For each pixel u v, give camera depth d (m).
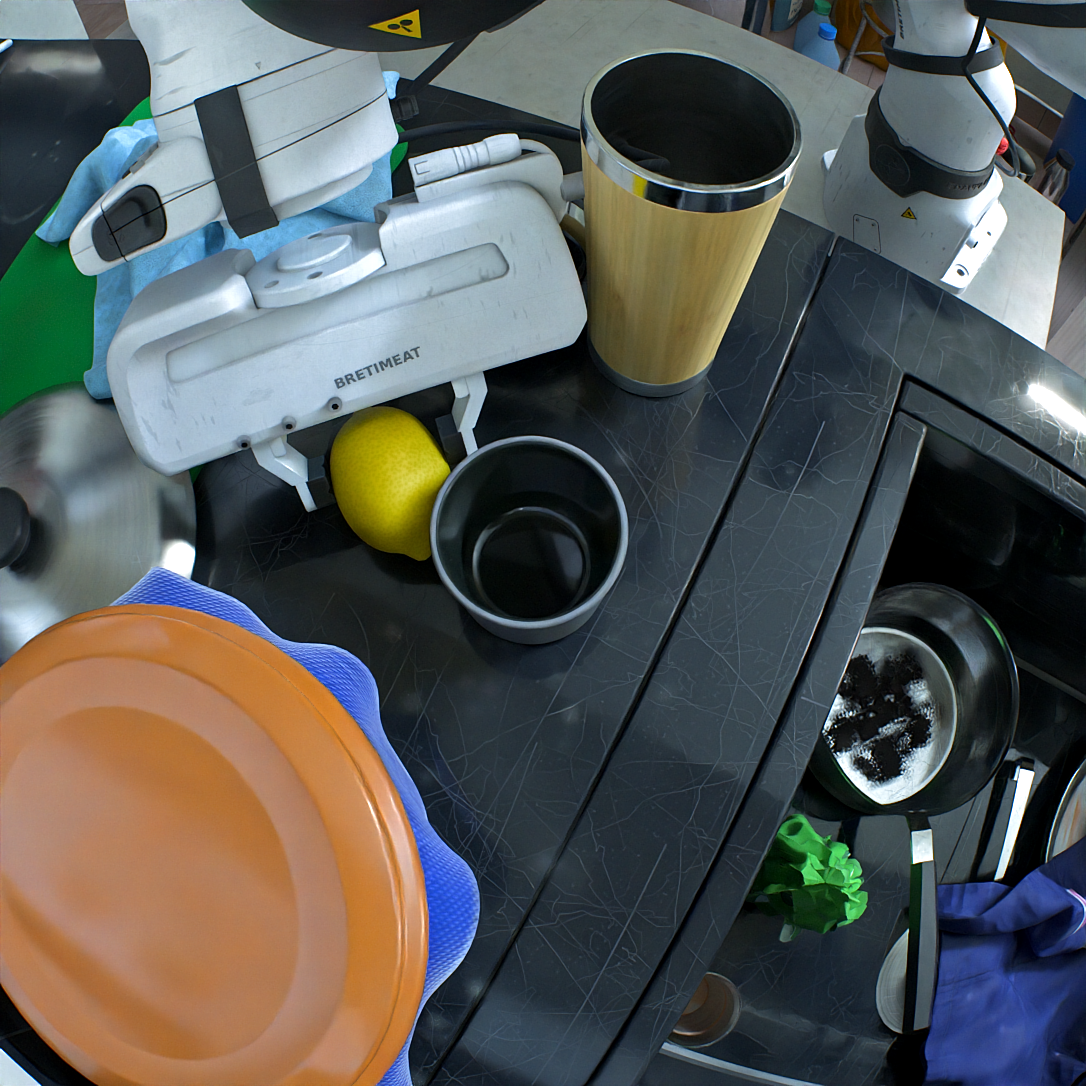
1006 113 0.471
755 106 0.298
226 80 0.221
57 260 0.462
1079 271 1.062
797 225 0.459
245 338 0.307
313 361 0.318
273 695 0.235
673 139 0.336
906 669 0.595
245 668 0.238
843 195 0.655
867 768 0.571
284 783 0.225
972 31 0.448
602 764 0.363
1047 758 0.569
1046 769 0.565
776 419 0.416
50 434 0.386
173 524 0.379
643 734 0.366
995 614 0.557
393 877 0.219
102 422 0.392
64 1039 0.188
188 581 0.279
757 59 0.765
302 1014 0.202
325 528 0.400
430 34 0.162
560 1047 0.317
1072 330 1.015
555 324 0.334
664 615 0.383
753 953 0.532
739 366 0.427
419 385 0.337
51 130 0.522
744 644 0.378
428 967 0.230
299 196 0.264
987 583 0.526
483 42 0.773
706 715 0.368
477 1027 0.321
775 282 0.445
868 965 0.522
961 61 0.437
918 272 0.652
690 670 0.375
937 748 0.577
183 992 0.204
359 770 0.231
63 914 0.210
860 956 0.526
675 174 0.356
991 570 0.509
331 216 0.456
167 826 0.222
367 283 0.307
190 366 0.307
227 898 0.215
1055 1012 0.471
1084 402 0.421
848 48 1.605
